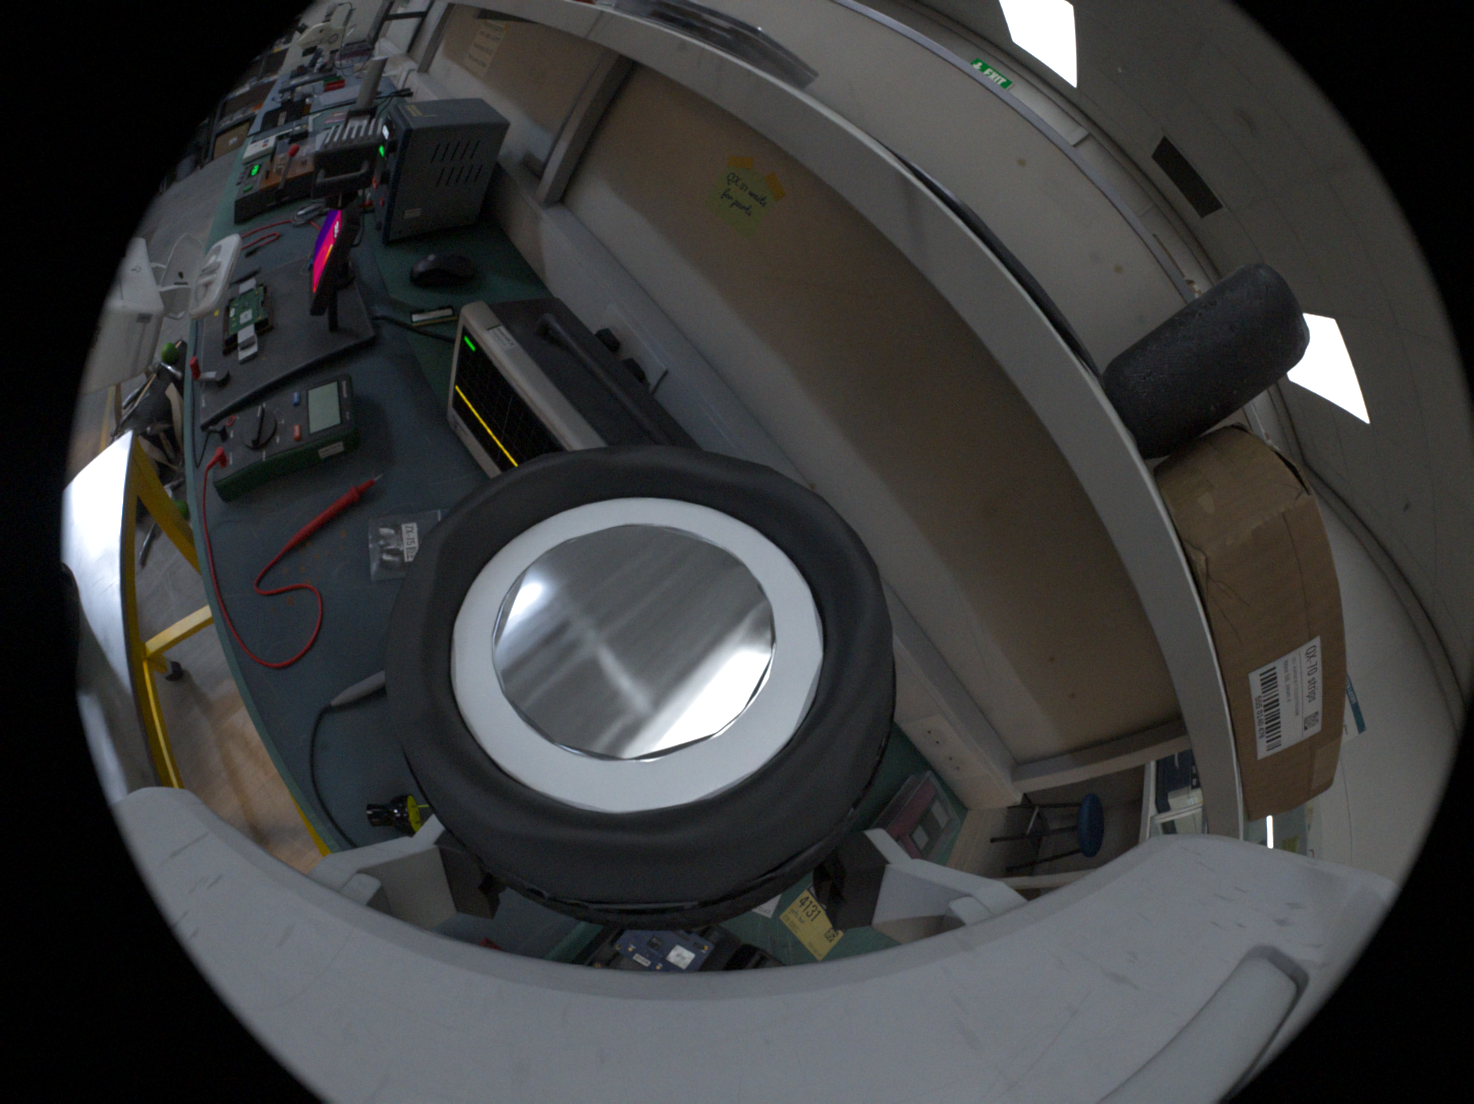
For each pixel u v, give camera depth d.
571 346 0.309
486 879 0.062
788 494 0.071
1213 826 0.135
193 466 0.164
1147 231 0.221
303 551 0.250
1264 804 0.137
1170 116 0.832
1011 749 0.554
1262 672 0.132
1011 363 0.124
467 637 0.052
